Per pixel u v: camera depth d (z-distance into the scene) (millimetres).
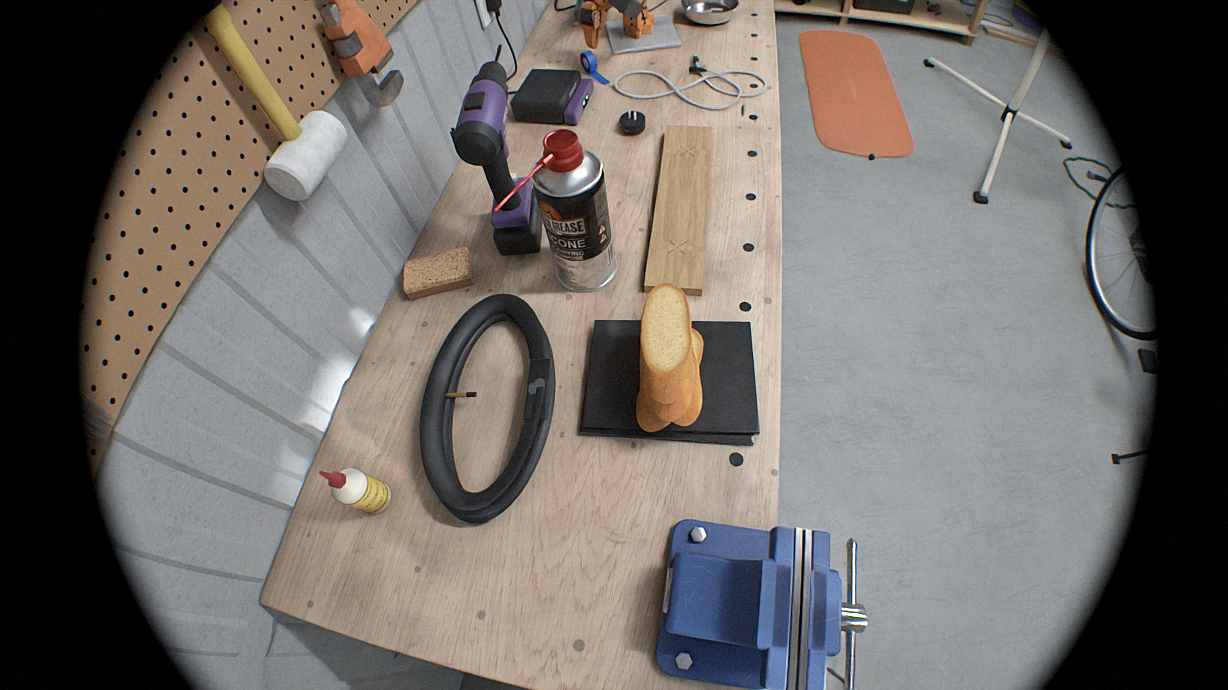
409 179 790
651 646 501
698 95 981
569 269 703
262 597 548
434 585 547
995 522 1325
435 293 763
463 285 763
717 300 718
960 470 1415
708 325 675
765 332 684
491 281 770
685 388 540
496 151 589
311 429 628
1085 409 1462
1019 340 1618
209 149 408
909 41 2674
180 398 435
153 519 399
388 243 751
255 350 528
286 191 491
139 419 384
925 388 1561
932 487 1399
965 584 1252
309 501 608
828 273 1826
